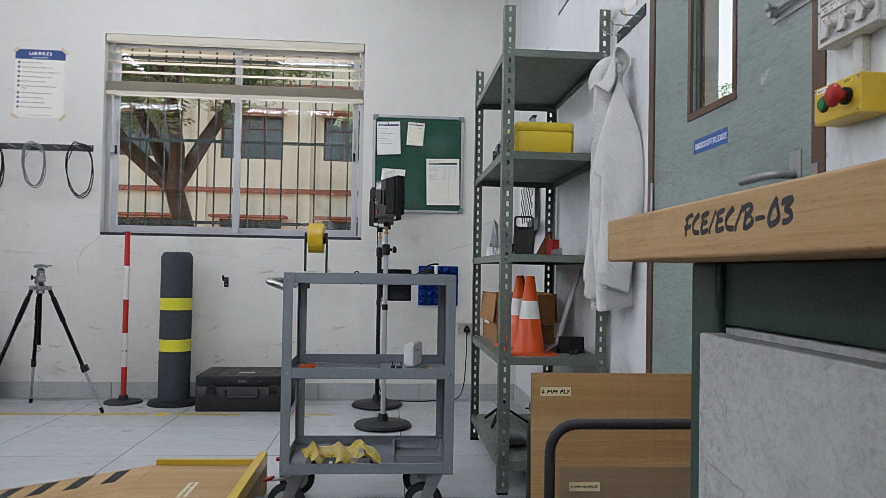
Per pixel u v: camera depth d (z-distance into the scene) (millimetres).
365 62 4616
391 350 4592
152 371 4472
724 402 419
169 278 4230
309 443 2664
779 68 1554
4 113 4433
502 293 2659
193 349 4494
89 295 4451
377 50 4624
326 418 3951
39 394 4404
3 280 4412
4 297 4411
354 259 4585
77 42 4476
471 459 3140
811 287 367
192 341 4495
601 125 2500
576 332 3175
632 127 2394
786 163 1519
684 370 2020
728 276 457
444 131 4637
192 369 4491
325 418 3951
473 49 4673
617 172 2409
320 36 4596
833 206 259
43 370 4420
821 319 358
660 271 2212
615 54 2493
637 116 2440
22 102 4441
